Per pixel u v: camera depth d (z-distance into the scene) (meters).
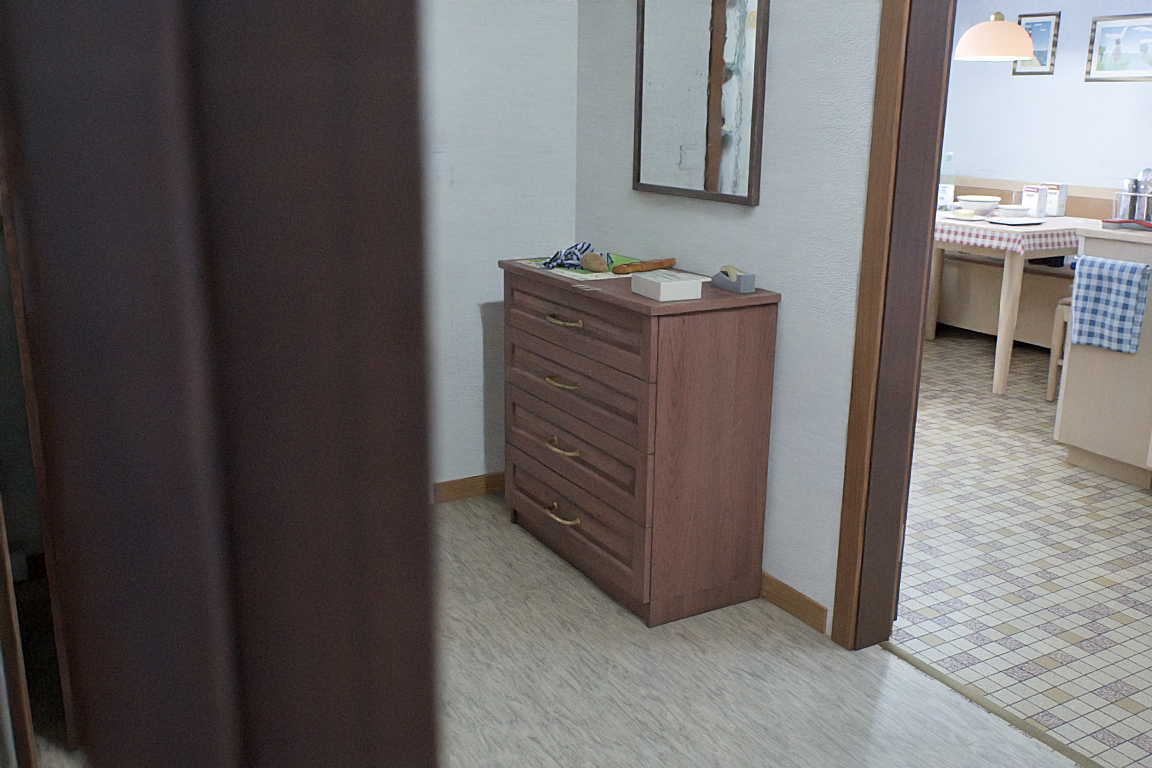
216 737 0.107
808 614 2.637
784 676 2.409
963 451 3.990
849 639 2.513
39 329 0.092
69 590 0.099
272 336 0.113
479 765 2.075
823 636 2.592
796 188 2.512
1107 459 3.732
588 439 2.739
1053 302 5.344
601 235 3.313
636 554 2.596
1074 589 2.859
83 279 0.092
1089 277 3.594
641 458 2.524
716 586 2.703
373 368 0.117
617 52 3.113
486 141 3.228
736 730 2.200
